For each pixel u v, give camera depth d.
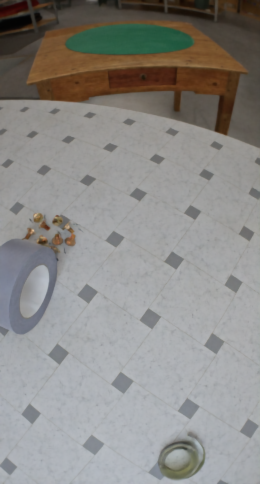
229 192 0.516
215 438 0.377
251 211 0.499
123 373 0.421
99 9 3.126
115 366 0.425
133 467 0.372
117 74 0.757
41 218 0.512
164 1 2.658
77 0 3.949
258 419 0.380
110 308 0.455
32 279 0.442
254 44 2.304
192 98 1.706
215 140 0.569
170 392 0.407
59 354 0.436
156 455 0.376
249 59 2.050
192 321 0.439
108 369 0.424
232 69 0.709
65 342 0.441
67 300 0.464
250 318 0.434
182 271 0.467
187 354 0.423
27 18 2.560
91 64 0.735
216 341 0.426
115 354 0.431
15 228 0.518
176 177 0.533
